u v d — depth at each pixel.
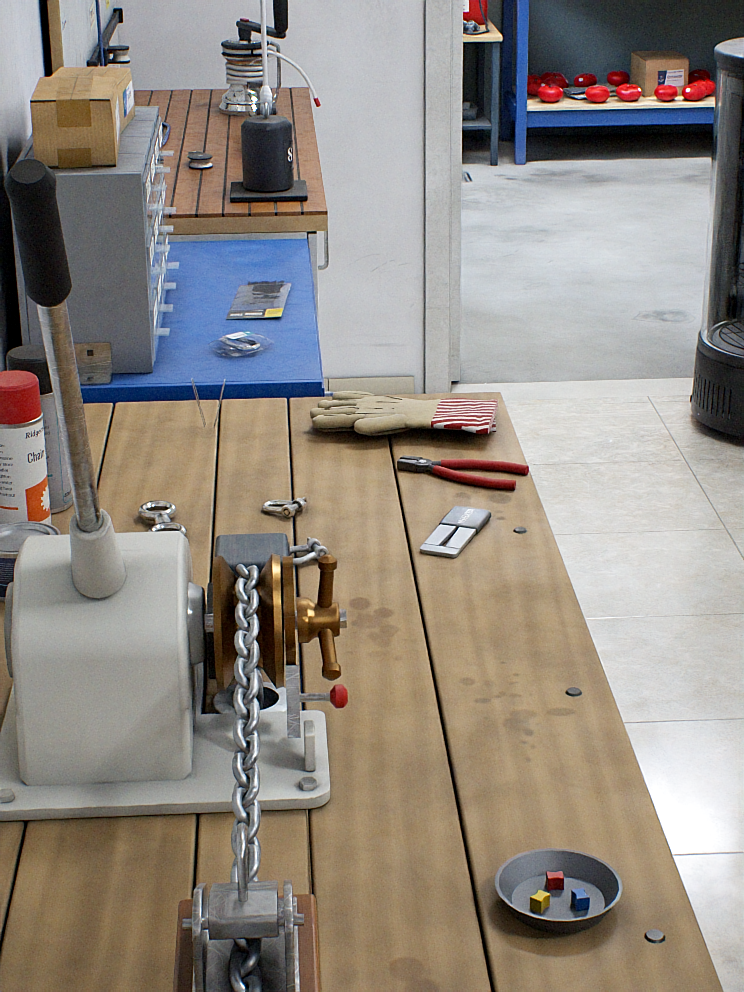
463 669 1.919
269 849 1.614
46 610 1.673
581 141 8.534
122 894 1.554
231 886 1.292
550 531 2.248
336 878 1.573
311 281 3.299
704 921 2.951
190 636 1.724
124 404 2.688
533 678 1.900
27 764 1.687
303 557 2.160
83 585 1.665
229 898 1.247
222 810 1.667
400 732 1.801
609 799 1.684
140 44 4.826
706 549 4.285
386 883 1.565
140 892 1.556
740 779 3.347
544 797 1.688
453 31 4.937
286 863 1.593
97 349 2.766
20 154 2.799
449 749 1.773
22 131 3.099
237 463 2.467
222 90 4.755
